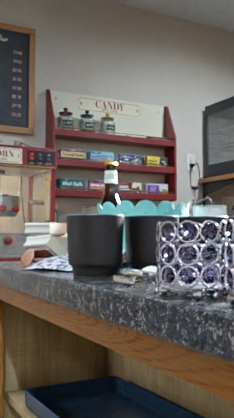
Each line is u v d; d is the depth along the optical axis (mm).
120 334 569
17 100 2777
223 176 3118
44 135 2857
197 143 3372
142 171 3038
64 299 670
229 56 3544
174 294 503
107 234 687
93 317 634
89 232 683
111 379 1124
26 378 1136
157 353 498
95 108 3007
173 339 439
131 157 3010
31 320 1148
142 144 3062
